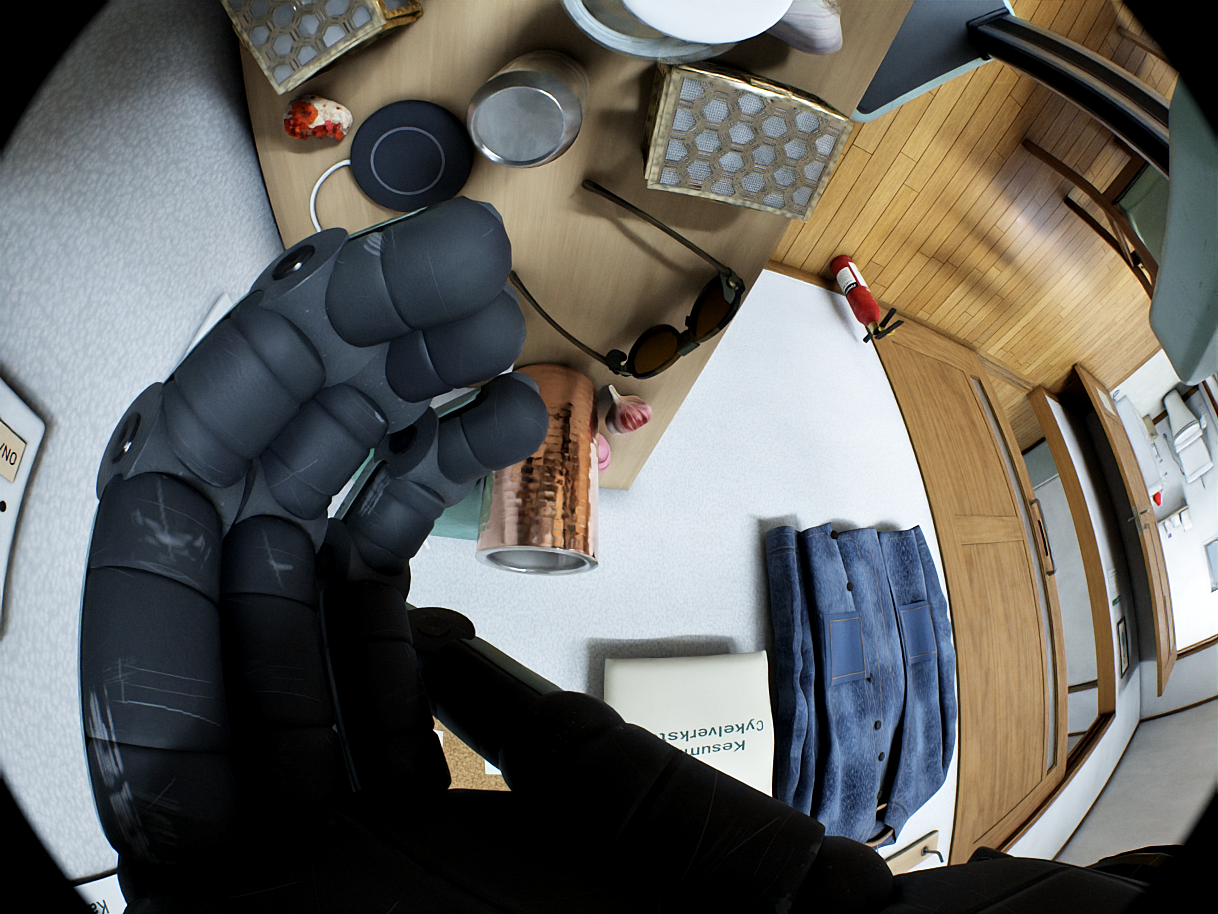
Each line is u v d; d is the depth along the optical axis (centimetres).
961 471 106.8
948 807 55.5
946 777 54.3
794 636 63.0
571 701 6.0
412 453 6.4
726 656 60.0
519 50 16.7
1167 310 11.9
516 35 15.7
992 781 60.8
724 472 83.1
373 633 5.5
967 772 61.6
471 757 50.4
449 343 5.2
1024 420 200.3
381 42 14.1
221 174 16.4
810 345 108.8
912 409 111.9
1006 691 74.6
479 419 6.4
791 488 85.1
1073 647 161.1
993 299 121.0
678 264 33.1
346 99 17.2
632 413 46.4
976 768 62.3
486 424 6.4
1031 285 108.1
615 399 47.9
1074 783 57.3
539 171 25.2
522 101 13.2
